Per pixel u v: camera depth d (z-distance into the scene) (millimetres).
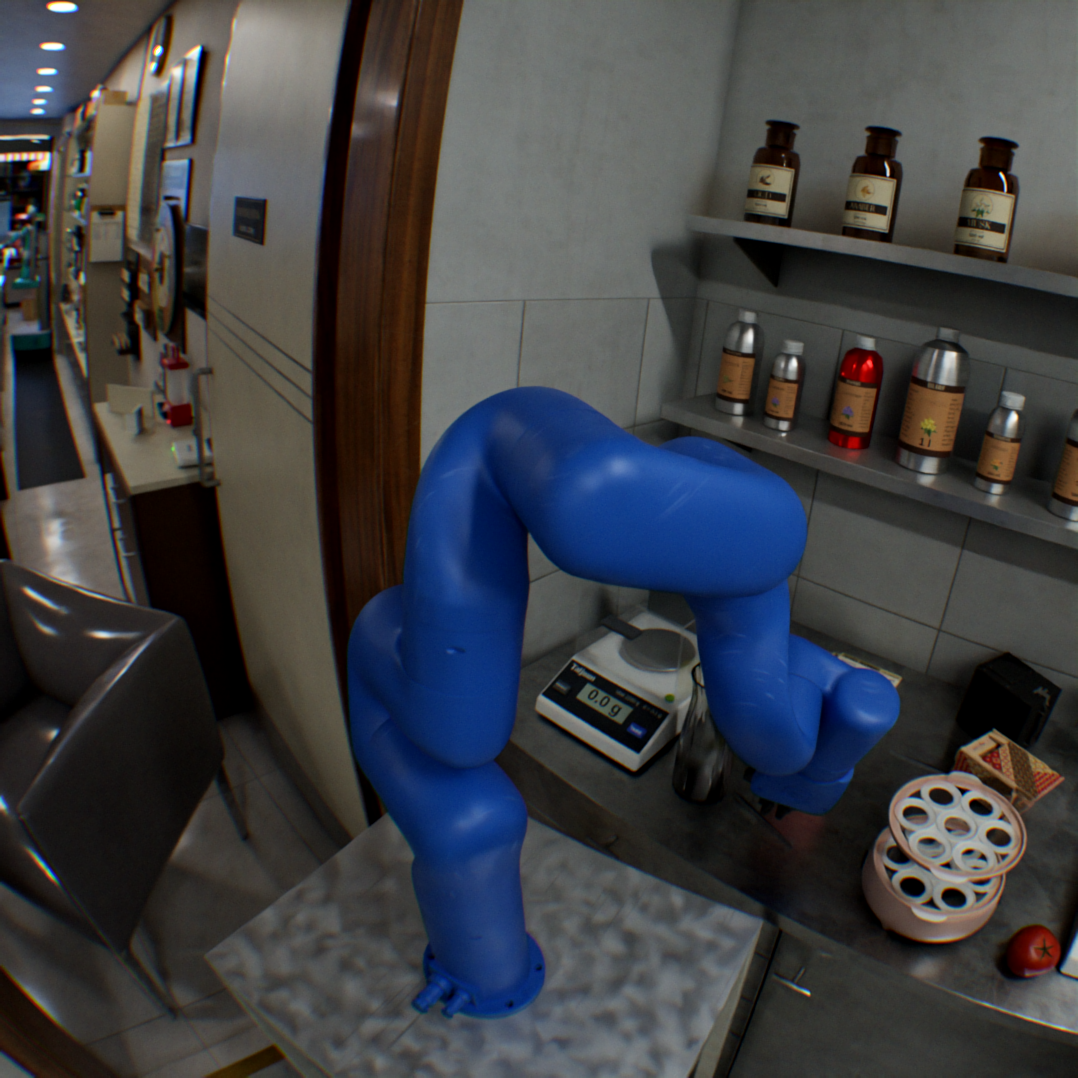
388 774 422
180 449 1536
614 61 1007
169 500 1423
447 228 833
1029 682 993
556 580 1191
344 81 809
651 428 1343
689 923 606
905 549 1198
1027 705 939
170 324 2052
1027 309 1045
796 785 679
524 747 862
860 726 580
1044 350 1038
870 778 909
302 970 410
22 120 5074
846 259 1196
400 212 759
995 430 944
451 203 828
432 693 378
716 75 1240
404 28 701
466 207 851
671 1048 448
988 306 1077
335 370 917
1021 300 1048
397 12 709
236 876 1108
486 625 382
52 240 5139
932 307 1126
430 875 390
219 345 1291
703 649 538
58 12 1885
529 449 372
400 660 398
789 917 652
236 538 1375
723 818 800
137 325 2594
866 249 961
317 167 845
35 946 512
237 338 1174
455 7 735
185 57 1898
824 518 1276
